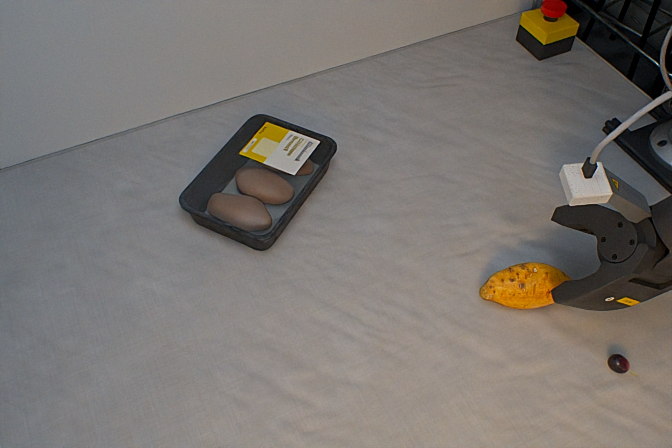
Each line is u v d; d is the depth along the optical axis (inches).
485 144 37.68
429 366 28.70
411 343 29.44
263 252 32.74
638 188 35.46
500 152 37.26
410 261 32.36
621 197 22.99
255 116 36.60
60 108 35.49
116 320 30.23
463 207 34.61
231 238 32.92
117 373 28.51
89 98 35.87
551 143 37.73
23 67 32.88
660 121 37.41
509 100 40.18
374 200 34.94
